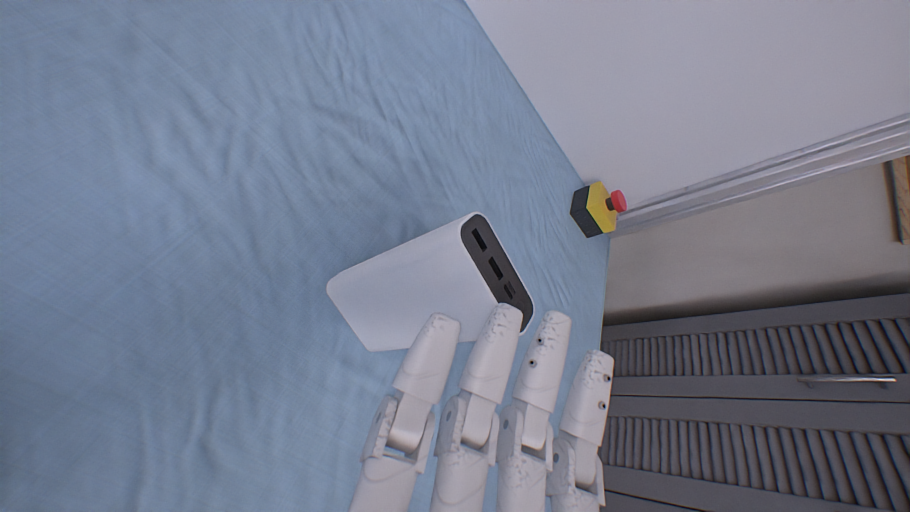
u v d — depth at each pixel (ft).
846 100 1.570
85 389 0.558
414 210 1.168
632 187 2.229
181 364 0.649
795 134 1.728
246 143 0.834
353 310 0.851
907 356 2.766
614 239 4.043
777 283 3.742
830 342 3.145
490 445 0.320
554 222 1.879
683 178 2.076
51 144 0.600
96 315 0.587
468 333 0.661
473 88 1.635
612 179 2.236
